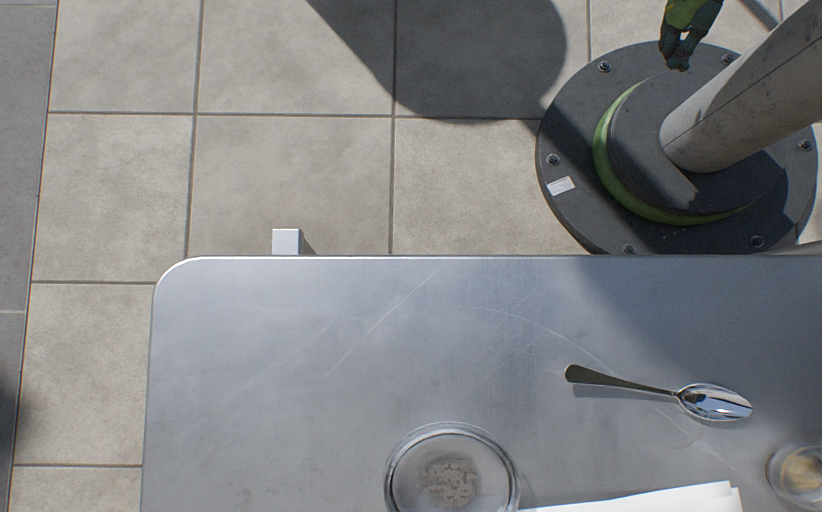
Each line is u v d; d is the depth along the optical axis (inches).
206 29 51.65
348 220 49.46
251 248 49.16
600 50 51.40
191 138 50.40
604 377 18.52
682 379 19.18
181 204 49.64
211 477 18.79
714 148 39.43
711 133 38.26
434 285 19.58
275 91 50.91
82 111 50.73
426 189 49.80
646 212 46.15
